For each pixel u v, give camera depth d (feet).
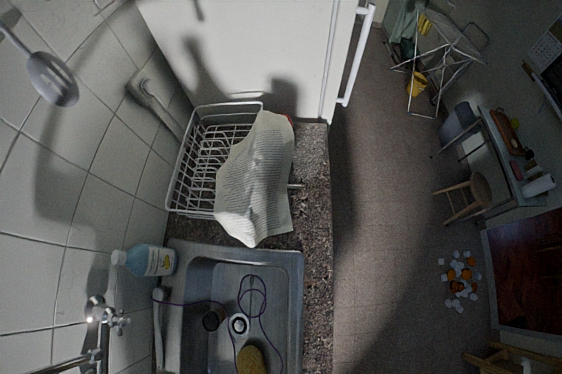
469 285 3.593
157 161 1.523
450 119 4.874
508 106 3.054
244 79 1.636
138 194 1.277
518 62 2.451
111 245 0.962
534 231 4.062
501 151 2.536
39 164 0.443
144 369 1.040
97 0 0.568
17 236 0.316
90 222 0.792
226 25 1.135
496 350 2.700
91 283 0.744
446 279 3.691
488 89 3.679
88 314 0.649
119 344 0.863
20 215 0.339
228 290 1.919
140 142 1.271
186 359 1.256
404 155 5.289
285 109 2.025
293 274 1.487
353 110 5.948
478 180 3.363
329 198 1.744
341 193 4.828
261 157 1.462
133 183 1.215
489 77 3.552
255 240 1.388
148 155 1.390
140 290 1.213
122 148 1.073
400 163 5.178
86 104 0.707
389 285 3.923
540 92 2.013
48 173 0.499
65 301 0.532
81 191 0.730
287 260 1.531
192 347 1.384
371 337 3.489
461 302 3.564
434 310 3.584
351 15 1.053
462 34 3.818
